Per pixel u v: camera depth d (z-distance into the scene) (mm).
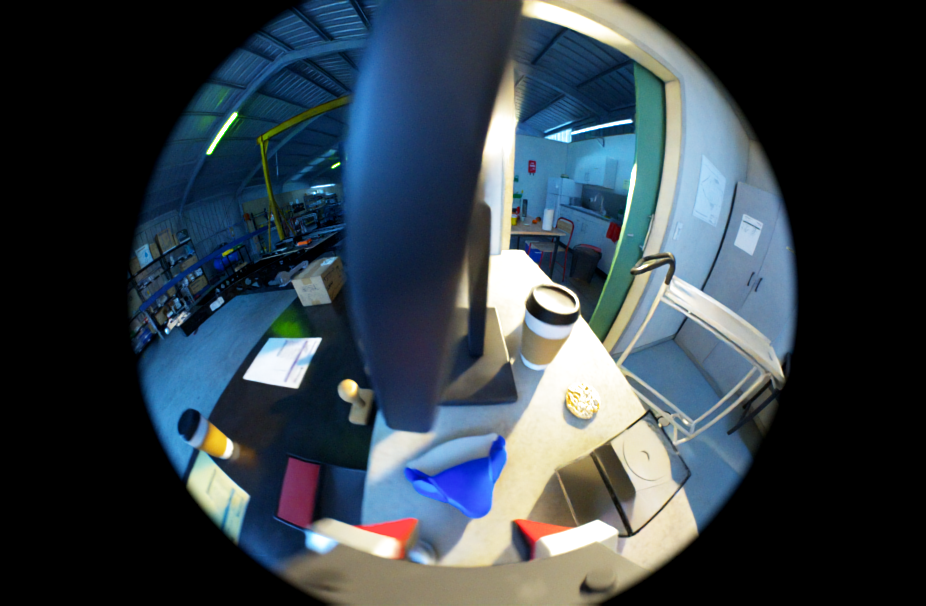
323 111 2167
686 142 386
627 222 791
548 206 3849
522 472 134
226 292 1181
